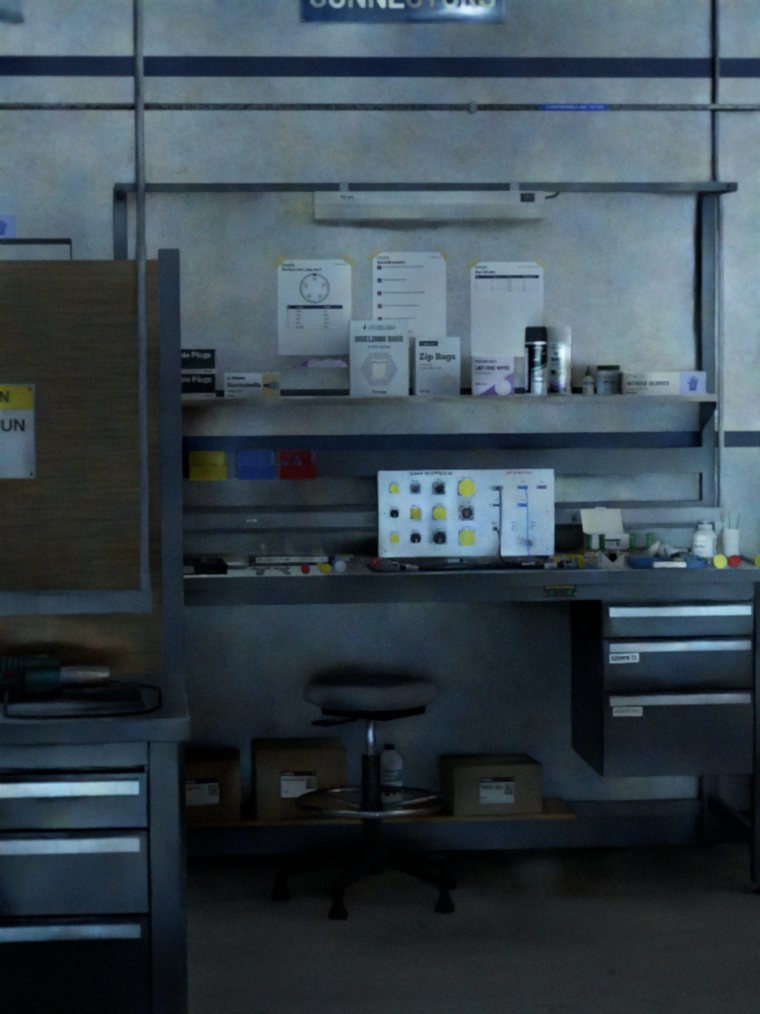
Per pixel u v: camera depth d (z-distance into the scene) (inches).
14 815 172.58
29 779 172.52
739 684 281.65
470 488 291.04
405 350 300.32
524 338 305.86
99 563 194.71
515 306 305.51
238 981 246.53
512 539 292.58
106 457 194.27
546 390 299.17
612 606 279.85
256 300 302.83
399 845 308.23
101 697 181.39
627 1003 237.49
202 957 256.17
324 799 295.34
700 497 307.93
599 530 301.13
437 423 305.65
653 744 281.20
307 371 303.89
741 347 308.37
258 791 294.47
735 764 282.16
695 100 306.01
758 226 307.64
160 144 300.71
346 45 301.93
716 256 307.41
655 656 280.62
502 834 309.27
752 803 283.44
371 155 302.99
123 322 193.76
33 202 299.81
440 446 305.85
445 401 294.49
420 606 306.83
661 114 305.77
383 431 305.13
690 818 311.22
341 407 304.51
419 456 302.77
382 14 301.97
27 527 194.06
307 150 302.28
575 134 304.99
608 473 304.93
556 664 308.74
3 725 170.82
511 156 304.48
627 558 283.53
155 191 286.87
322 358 303.95
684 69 305.66
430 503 291.49
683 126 306.09
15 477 193.67
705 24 305.56
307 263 303.03
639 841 310.83
